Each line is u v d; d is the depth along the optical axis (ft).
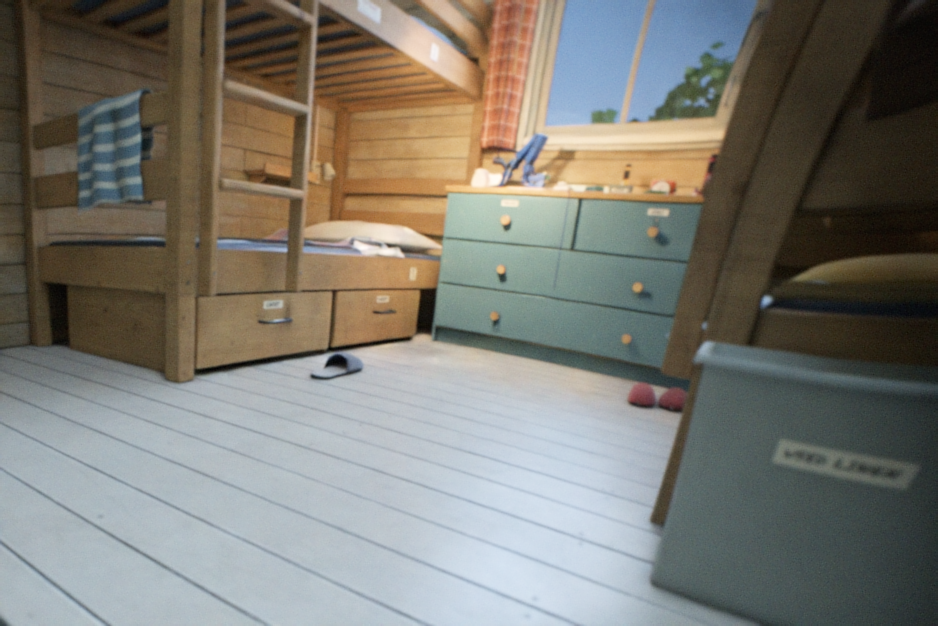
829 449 2.012
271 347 6.865
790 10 2.492
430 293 10.883
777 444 2.119
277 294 6.663
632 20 7.436
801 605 2.223
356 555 2.821
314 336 7.420
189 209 5.279
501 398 6.064
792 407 2.050
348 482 3.669
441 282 9.194
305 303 7.089
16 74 6.366
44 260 7.067
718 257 2.882
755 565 2.298
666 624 2.337
